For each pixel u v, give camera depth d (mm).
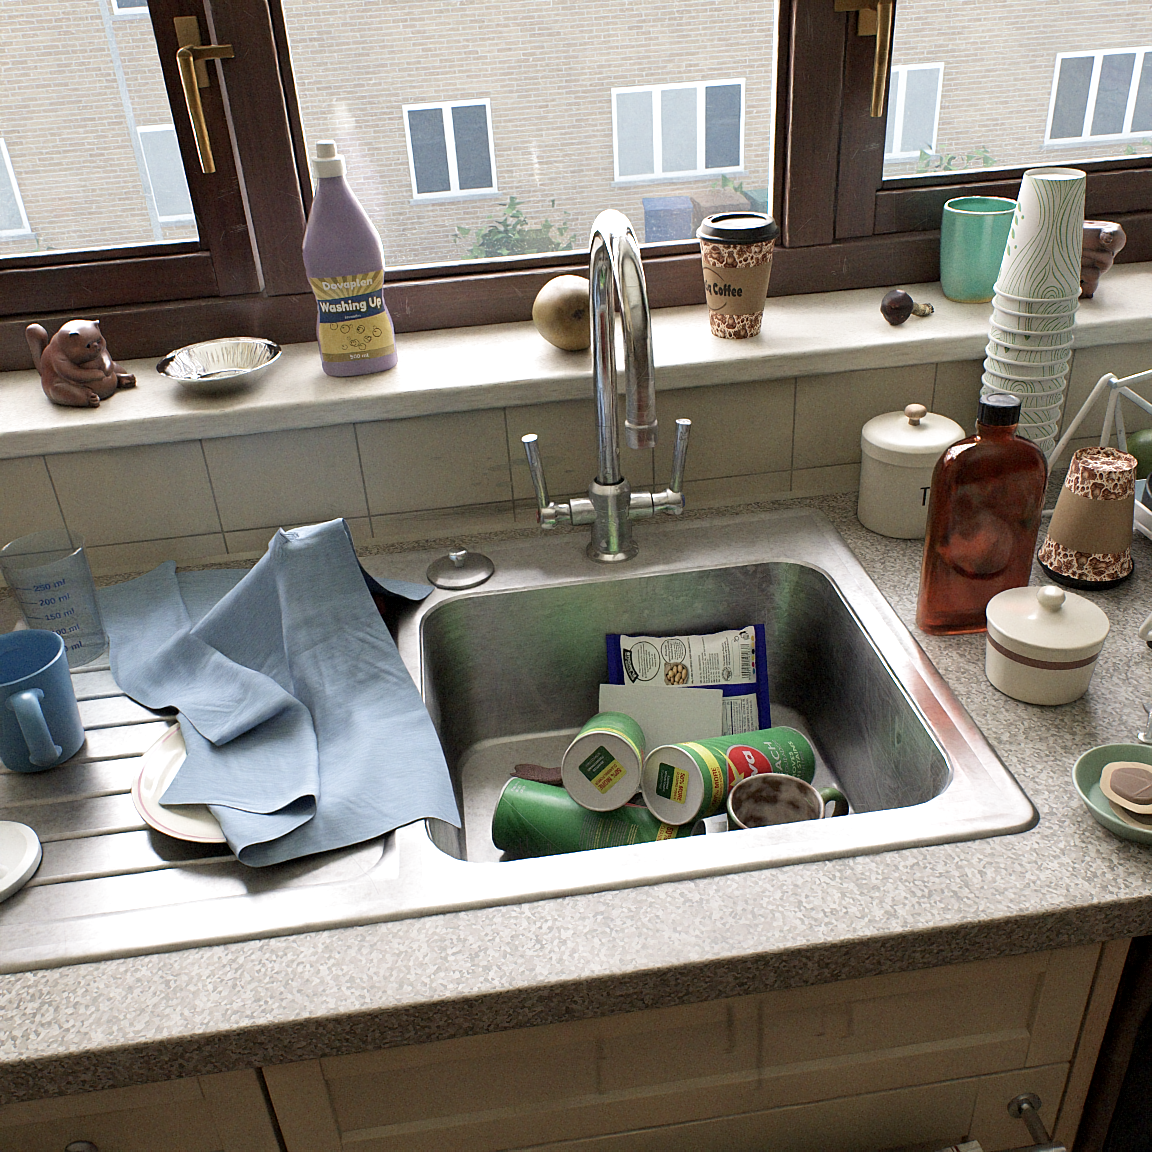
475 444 1155
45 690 868
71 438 1084
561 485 1191
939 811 796
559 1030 735
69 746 906
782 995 746
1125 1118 1107
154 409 1102
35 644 915
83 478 1119
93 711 970
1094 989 787
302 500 1161
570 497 1199
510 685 1141
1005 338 1092
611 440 1070
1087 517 1006
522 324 1264
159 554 1171
